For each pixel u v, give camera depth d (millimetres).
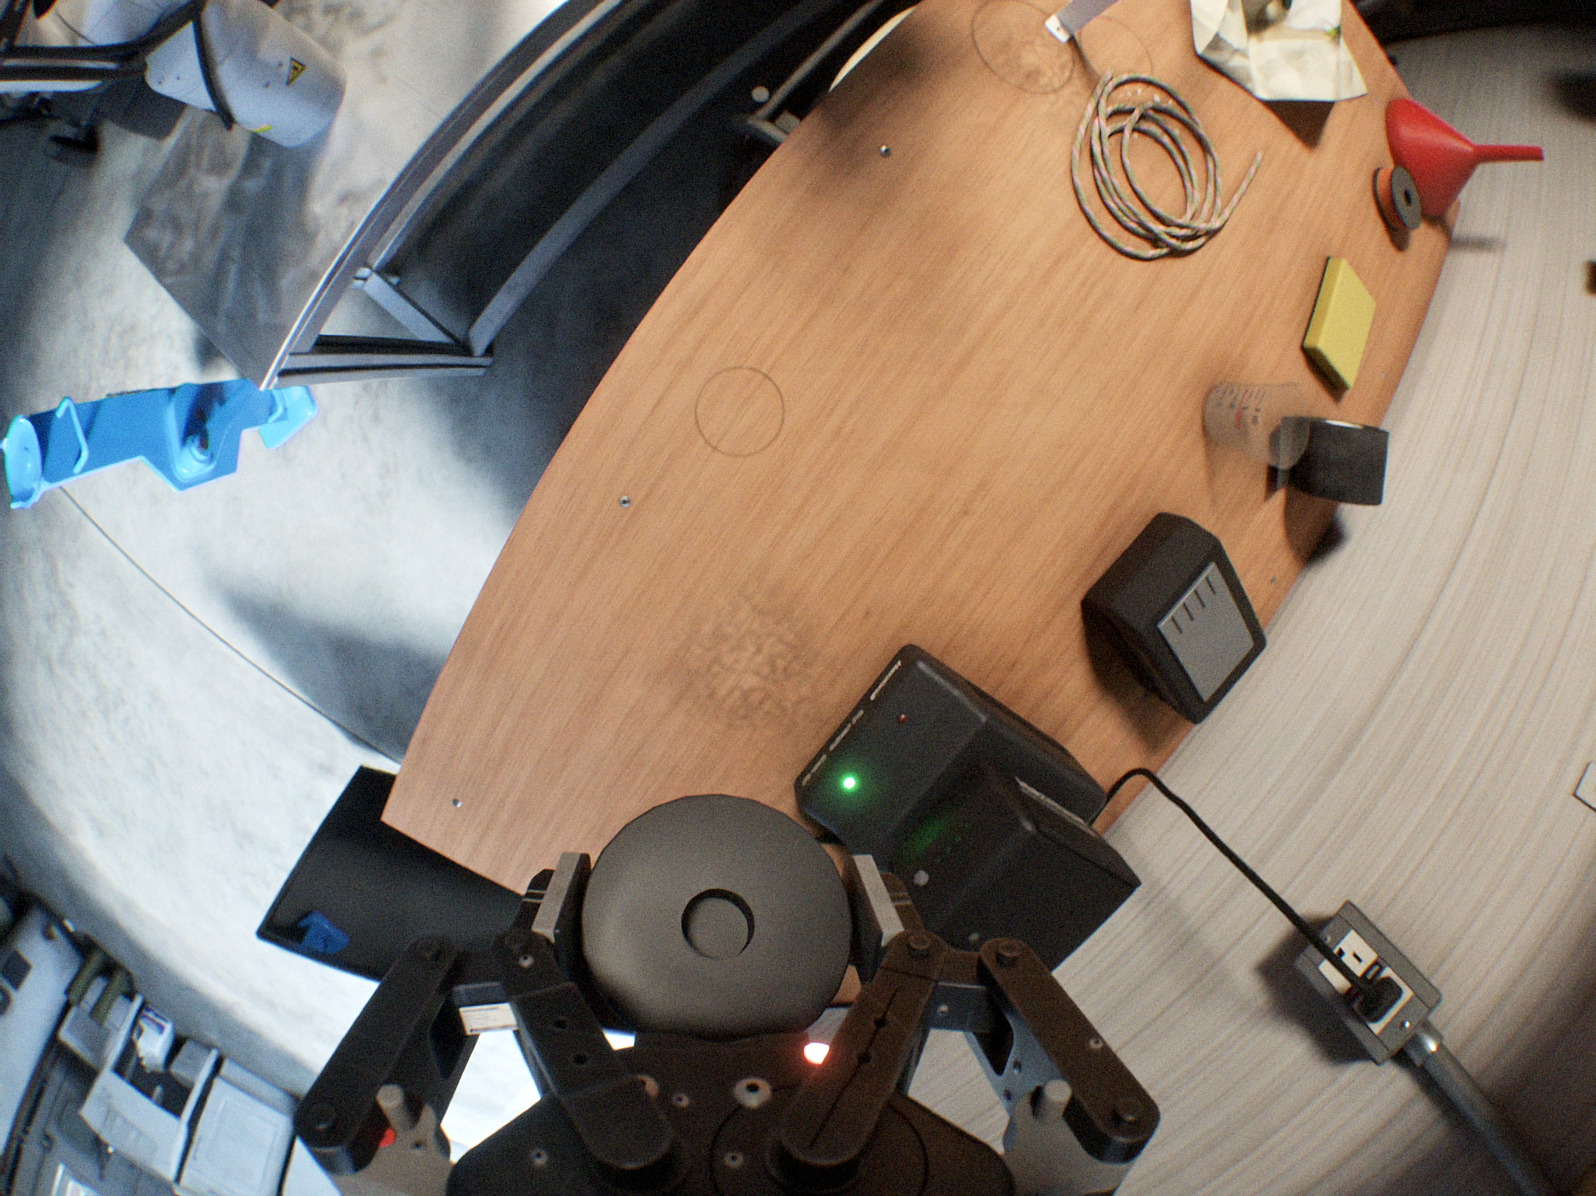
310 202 355
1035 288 356
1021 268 350
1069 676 461
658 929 136
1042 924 335
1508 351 313
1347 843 333
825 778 411
